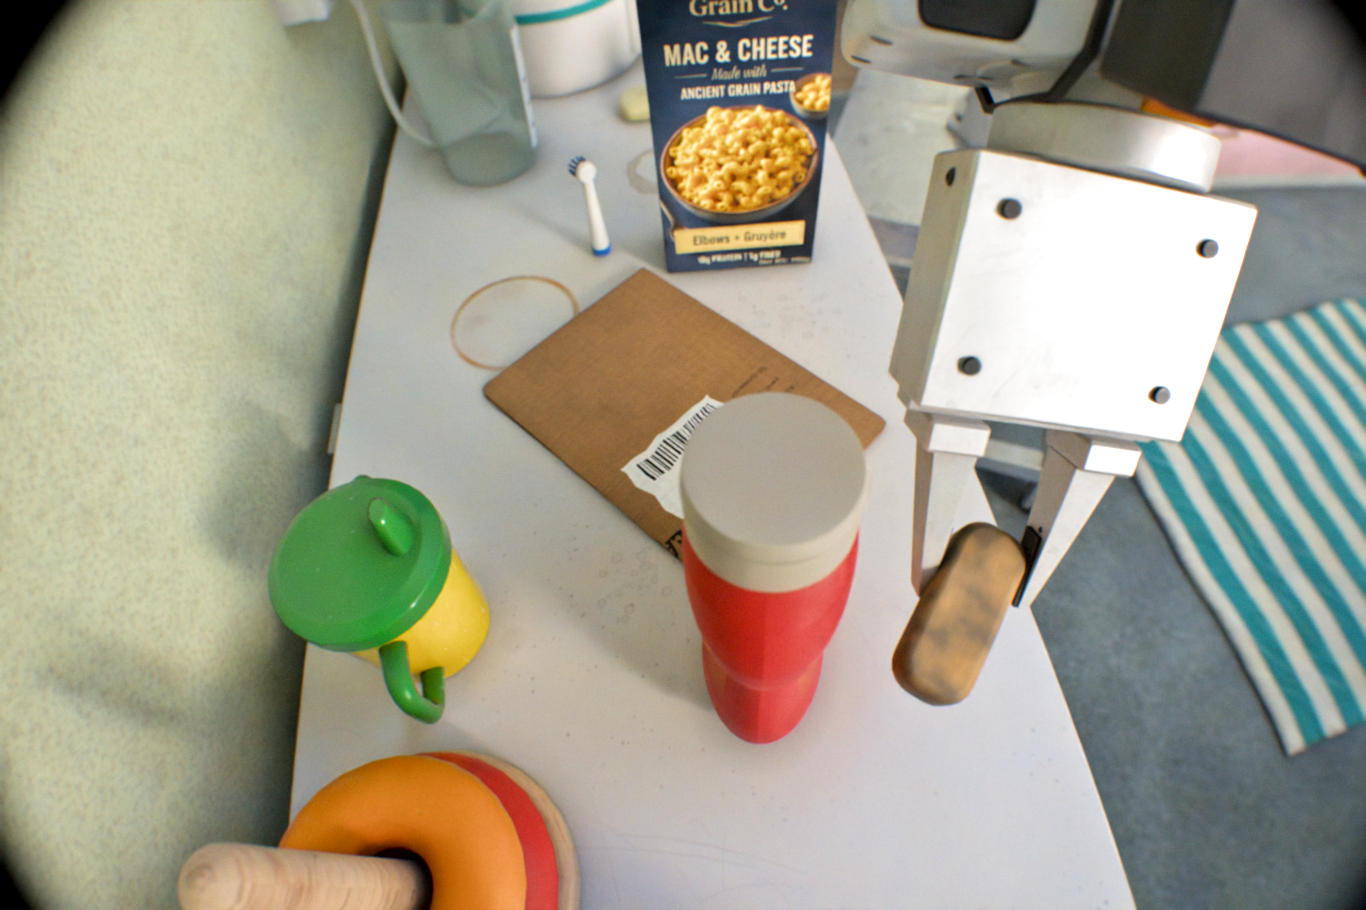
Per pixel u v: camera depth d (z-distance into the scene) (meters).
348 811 0.249
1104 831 0.291
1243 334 1.383
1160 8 0.128
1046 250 0.203
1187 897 0.872
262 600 0.359
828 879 0.290
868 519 0.380
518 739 0.328
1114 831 0.929
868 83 0.961
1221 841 0.906
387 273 0.507
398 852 0.272
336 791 0.254
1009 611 0.349
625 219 0.524
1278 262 1.513
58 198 0.240
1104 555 1.153
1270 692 1.000
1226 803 0.932
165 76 0.313
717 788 0.312
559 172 0.560
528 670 0.345
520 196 0.546
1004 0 0.168
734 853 0.297
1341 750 0.950
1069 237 0.201
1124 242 0.201
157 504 0.288
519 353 0.457
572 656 0.348
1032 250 0.203
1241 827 0.912
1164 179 0.184
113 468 0.263
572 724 0.330
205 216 0.346
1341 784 0.924
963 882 0.286
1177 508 1.178
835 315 0.461
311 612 0.267
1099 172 0.194
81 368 0.250
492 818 0.251
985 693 0.328
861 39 0.193
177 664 0.284
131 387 0.280
